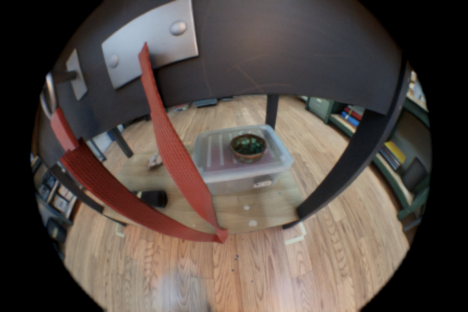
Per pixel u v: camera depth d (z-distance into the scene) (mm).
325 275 245
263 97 2331
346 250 296
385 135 73
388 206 307
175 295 245
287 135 1165
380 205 364
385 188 430
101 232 408
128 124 2205
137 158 718
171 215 405
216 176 425
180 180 96
